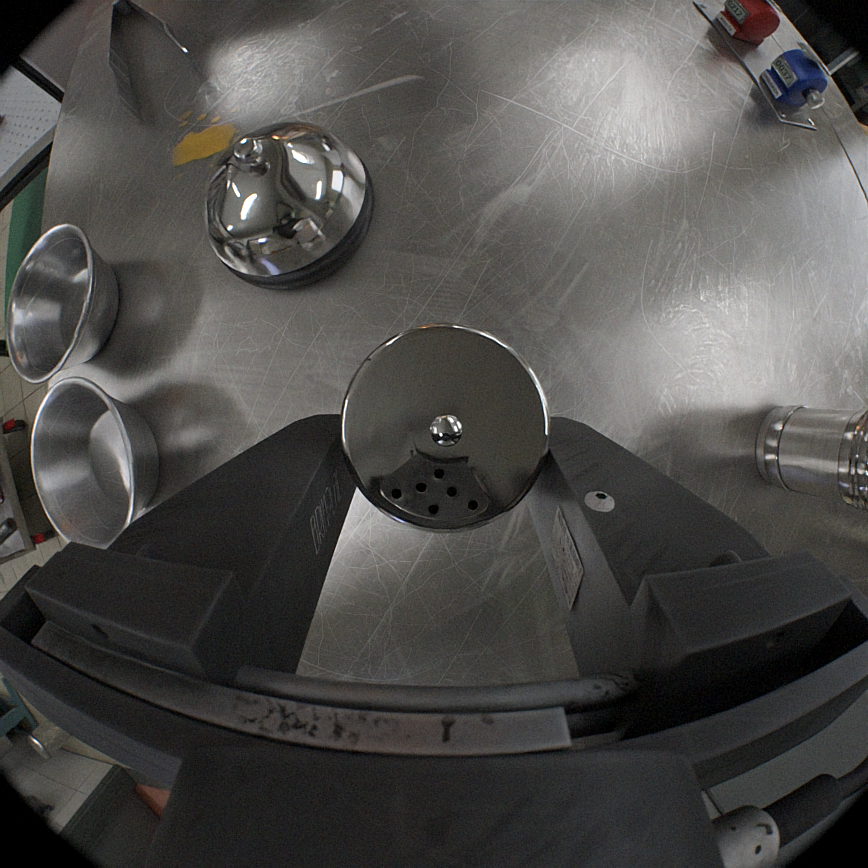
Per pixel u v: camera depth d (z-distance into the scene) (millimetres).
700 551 55
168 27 128
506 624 187
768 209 176
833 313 181
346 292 174
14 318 134
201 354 174
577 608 66
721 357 181
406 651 187
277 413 177
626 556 56
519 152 171
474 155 171
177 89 160
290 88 165
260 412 177
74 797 797
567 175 173
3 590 1080
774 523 189
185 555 53
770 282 179
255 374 176
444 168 171
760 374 182
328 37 162
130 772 1165
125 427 138
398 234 173
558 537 80
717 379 182
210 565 52
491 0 162
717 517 64
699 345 180
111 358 172
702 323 179
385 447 87
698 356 180
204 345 174
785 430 162
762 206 175
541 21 164
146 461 157
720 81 168
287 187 126
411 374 86
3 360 1014
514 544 184
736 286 178
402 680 188
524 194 173
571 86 168
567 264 176
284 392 177
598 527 63
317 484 81
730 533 59
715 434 183
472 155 171
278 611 56
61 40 187
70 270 158
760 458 181
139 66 156
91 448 172
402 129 169
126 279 170
